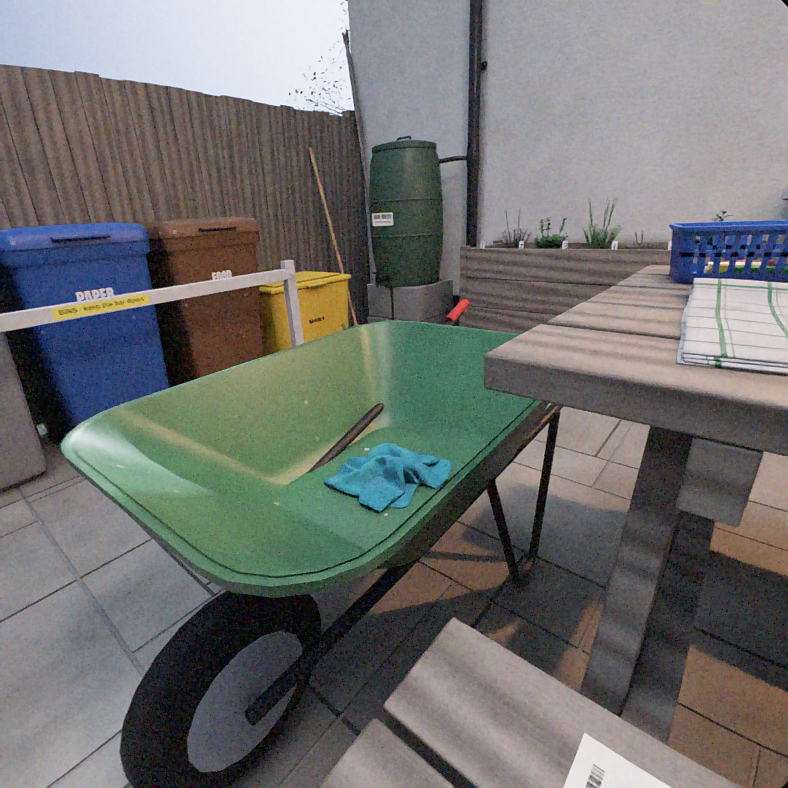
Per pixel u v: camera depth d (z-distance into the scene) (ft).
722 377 1.034
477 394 3.453
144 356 5.865
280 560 1.589
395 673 2.835
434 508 1.465
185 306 6.113
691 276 2.164
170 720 1.828
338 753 2.424
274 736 2.394
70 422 5.634
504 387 1.297
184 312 6.147
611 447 5.306
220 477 2.671
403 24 8.674
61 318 4.524
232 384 2.920
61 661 3.029
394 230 8.401
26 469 5.179
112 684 2.858
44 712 2.700
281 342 7.743
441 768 1.177
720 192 6.420
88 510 4.676
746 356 1.088
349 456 3.327
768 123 5.846
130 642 3.147
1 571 3.881
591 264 6.573
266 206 8.706
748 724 2.418
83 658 3.044
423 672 1.369
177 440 2.592
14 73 5.499
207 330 6.462
